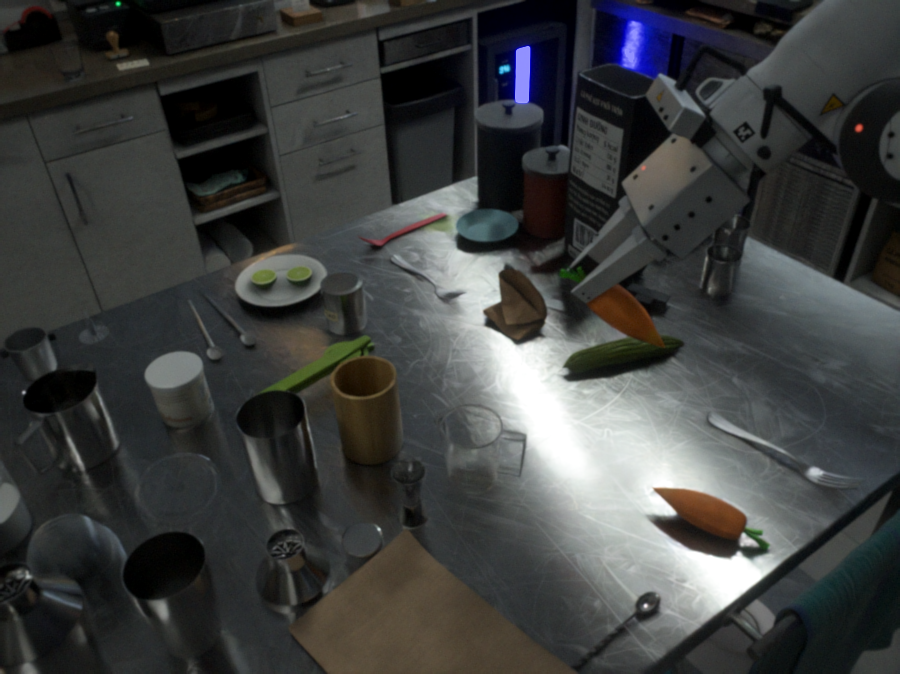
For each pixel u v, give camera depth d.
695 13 2.706
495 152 1.480
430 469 1.027
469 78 2.975
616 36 3.023
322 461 1.046
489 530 0.946
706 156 0.740
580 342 1.222
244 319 1.305
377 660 0.815
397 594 0.880
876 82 0.712
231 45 2.379
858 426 1.057
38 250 2.341
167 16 2.299
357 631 0.845
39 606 0.683
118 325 1.307
